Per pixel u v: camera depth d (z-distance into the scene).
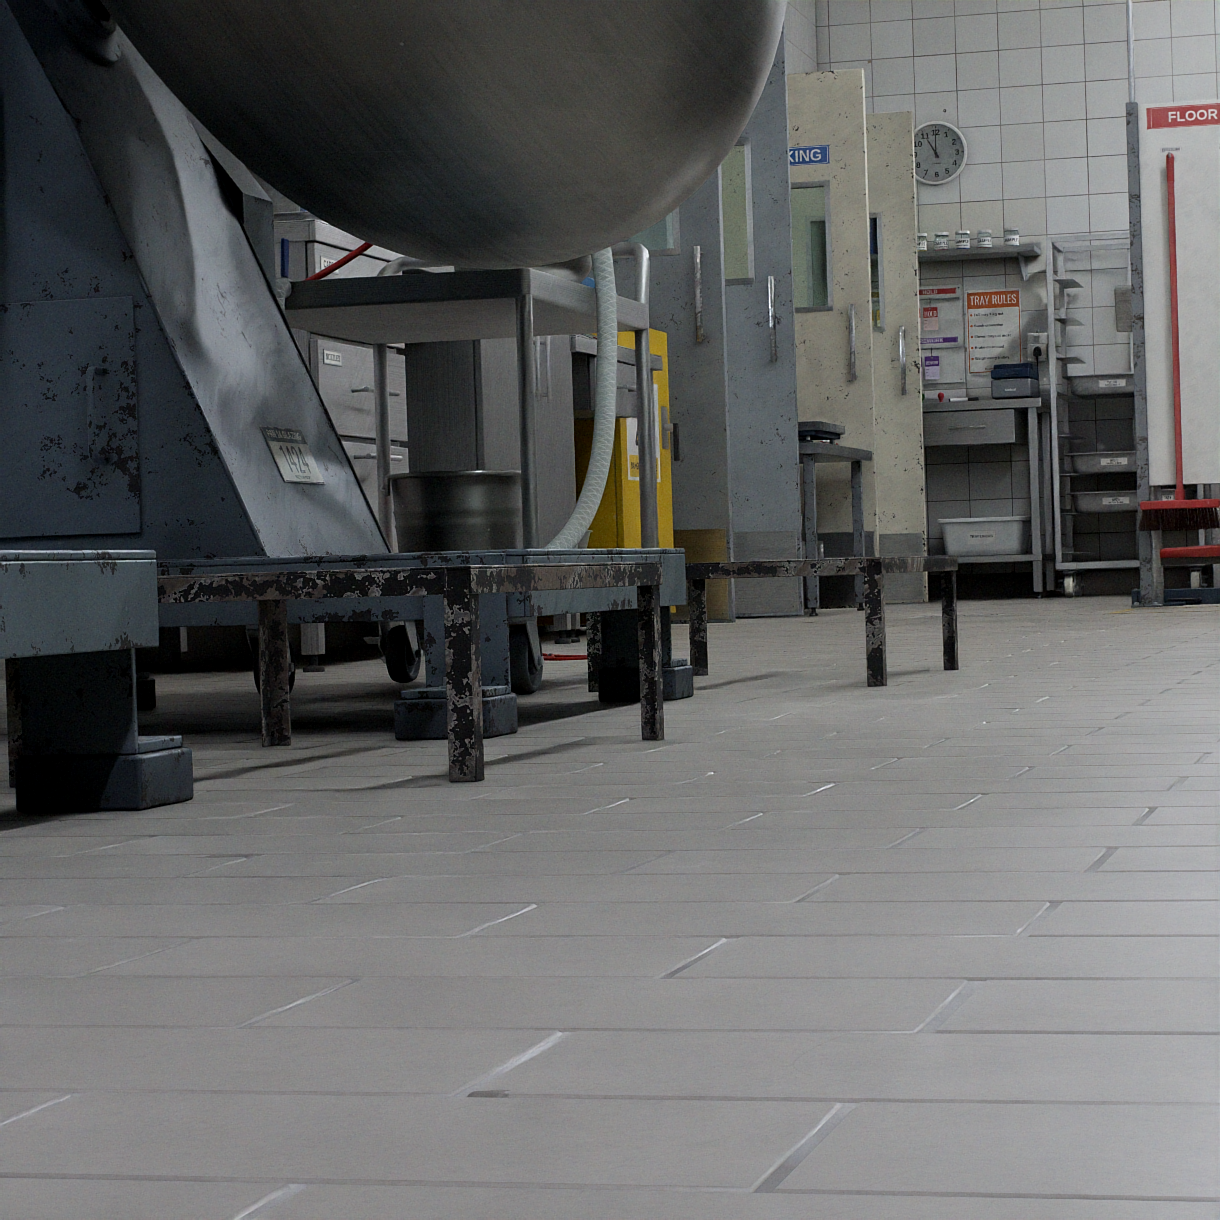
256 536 3.769
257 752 3.305
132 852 2.106
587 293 4.904
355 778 2.817
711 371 9.817
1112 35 14.363
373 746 3.353
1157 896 1.633
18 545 3.851
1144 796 2.313
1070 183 14.423
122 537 3.816
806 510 11.072
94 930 1.634
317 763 3.069
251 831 2.255
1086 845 1.934
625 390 8.543
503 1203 0.888
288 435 4.048
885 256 13.376
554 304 4.734
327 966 1.449
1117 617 9.072
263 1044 1.210
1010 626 8.320
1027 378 13.937
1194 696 3.903
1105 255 14.388
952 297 14.525
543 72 3.532
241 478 3.813
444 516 4.738
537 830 2.182
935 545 14.612
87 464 3.820
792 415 10.909
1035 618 9.314
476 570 2.723
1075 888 1.686
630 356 8.584
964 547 14.142
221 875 1.920
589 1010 1.276
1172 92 14.299
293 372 4.193
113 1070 1.157
